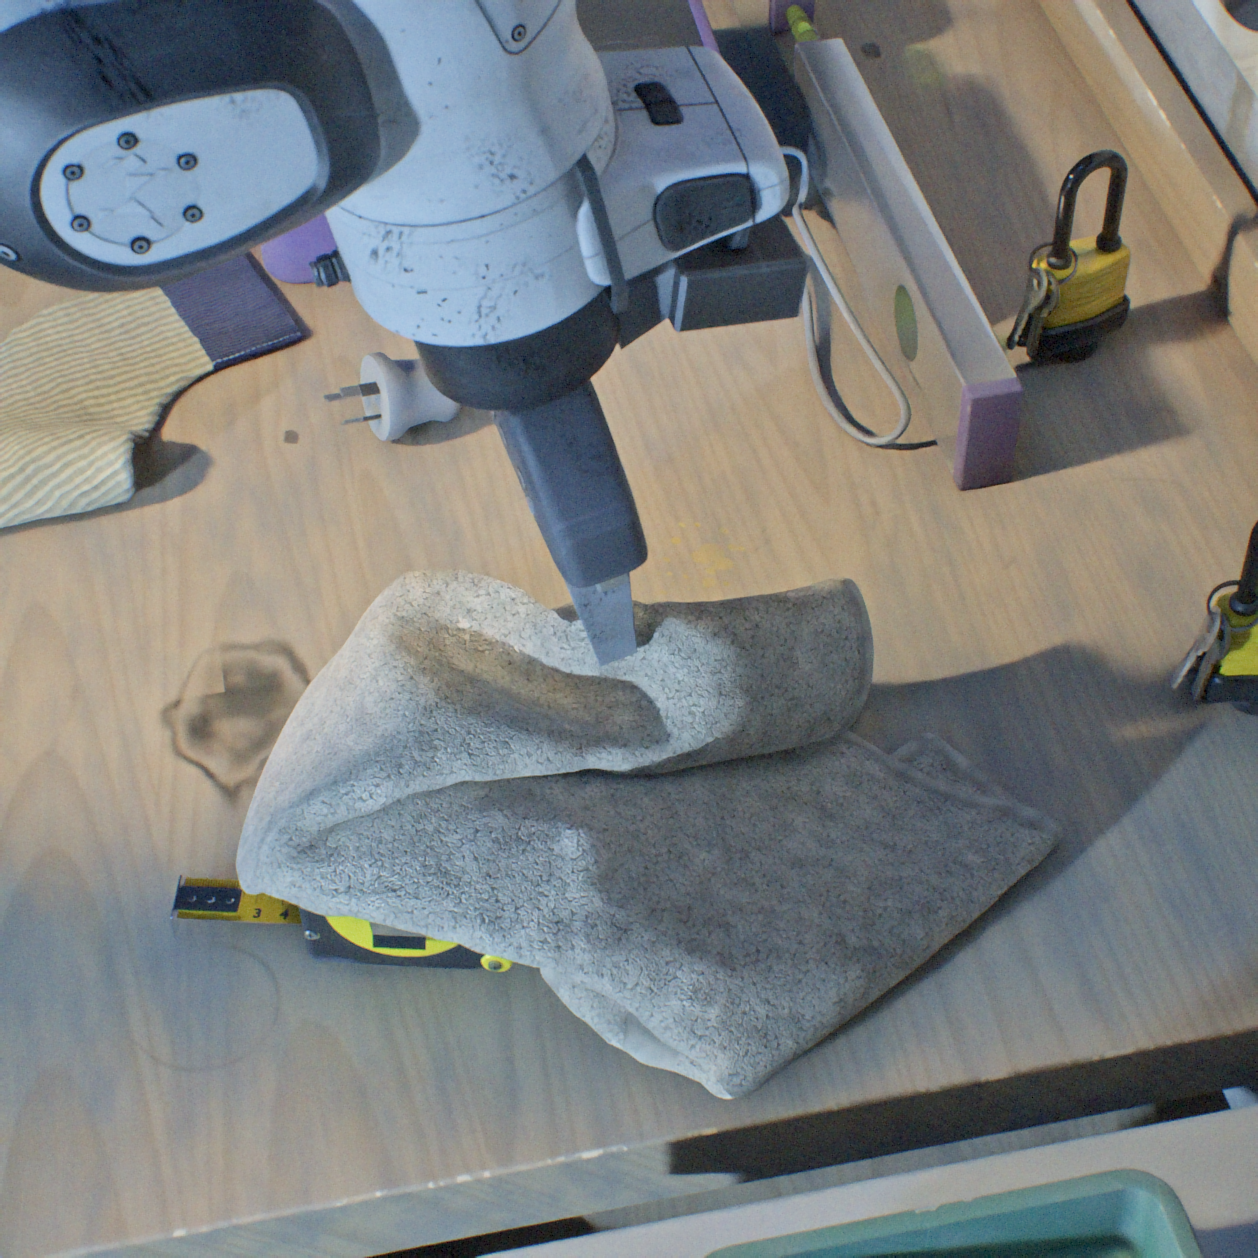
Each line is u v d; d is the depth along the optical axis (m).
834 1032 0.870
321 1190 0.828
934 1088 0.853
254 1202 0.826
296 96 0.603
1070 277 1.078
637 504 1.061
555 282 0.685
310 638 1.008
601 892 0.819
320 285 0.709
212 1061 0.865
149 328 1.141
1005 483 1.066
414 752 0.835
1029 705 0.976
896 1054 0.863
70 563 1.040
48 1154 0.840
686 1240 0.791
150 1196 0.828
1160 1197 0.754
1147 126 1.201
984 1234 0.759
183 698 0.986
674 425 1.096
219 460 1.084
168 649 1.005
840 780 0.928
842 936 0.855
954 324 1.056
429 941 0.877
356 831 0.835
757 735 0.885
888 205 1.116
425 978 0.888
